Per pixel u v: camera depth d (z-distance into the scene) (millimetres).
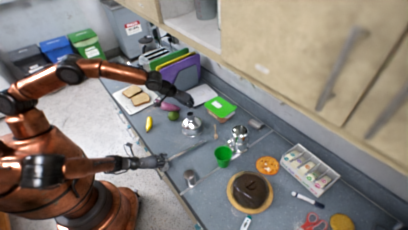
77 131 2495
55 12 2897
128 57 3559
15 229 1741
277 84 515
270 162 985
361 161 824
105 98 2910
